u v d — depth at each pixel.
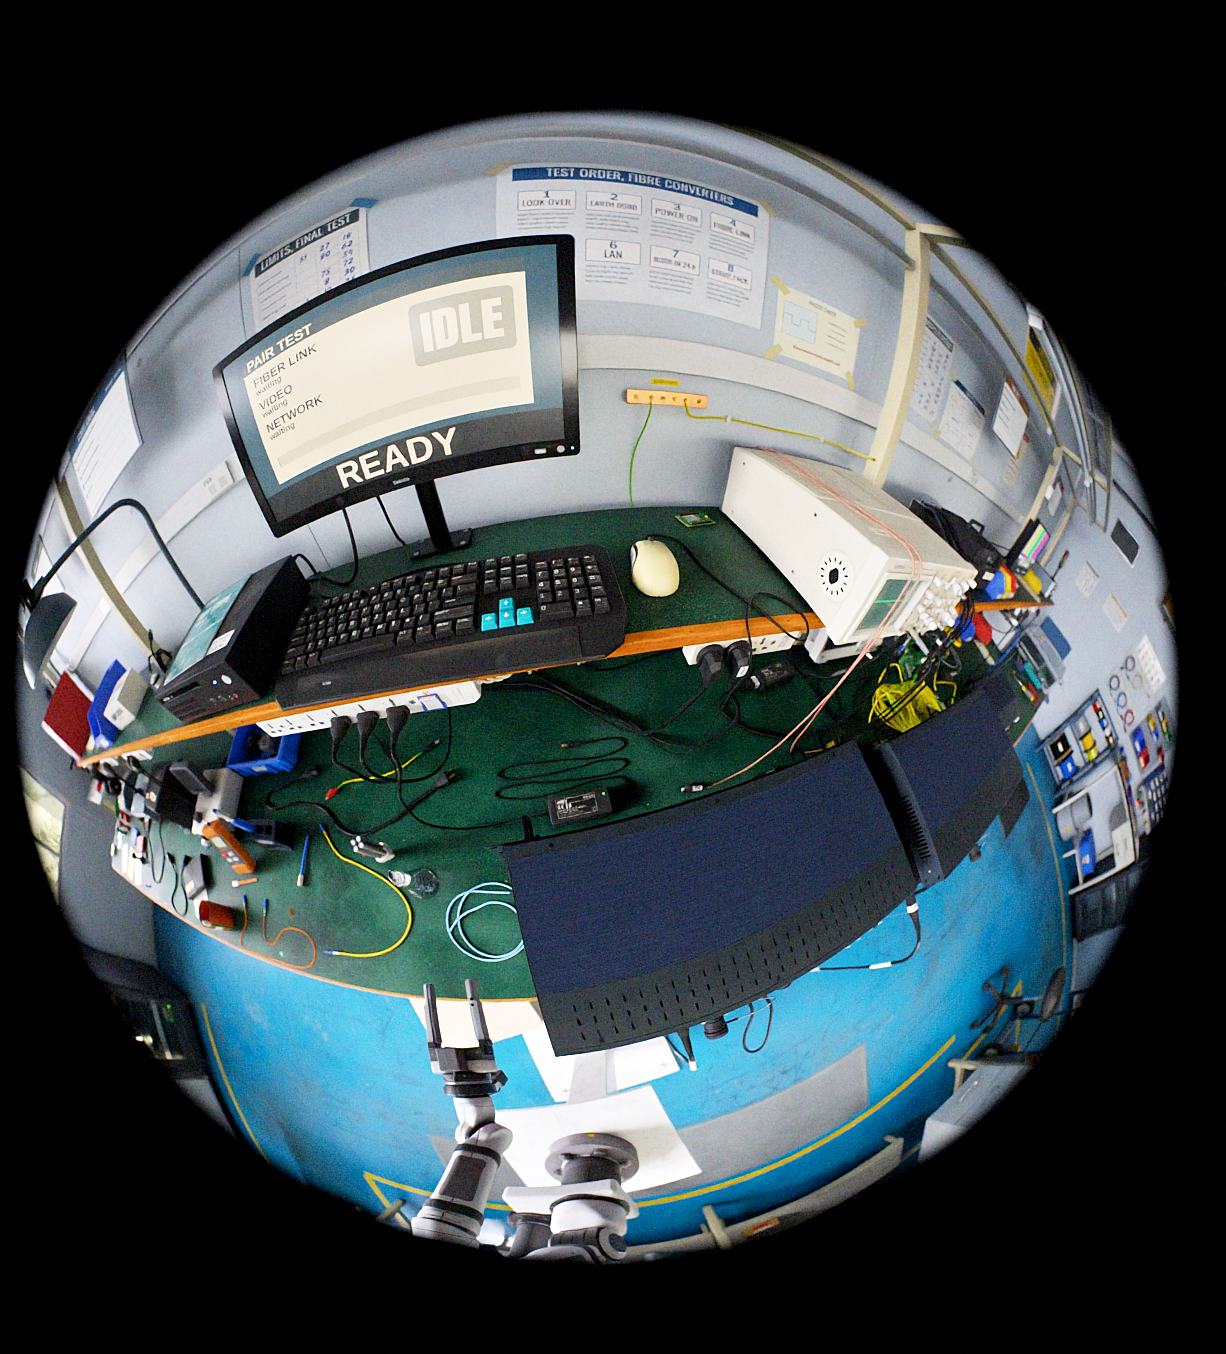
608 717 0.735
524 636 0.332
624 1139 0.196
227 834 0.407
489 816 0.605
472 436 0.298
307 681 0.304
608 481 0.533
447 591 0.359
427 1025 0.256
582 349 0.320
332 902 0.462
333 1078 0.388
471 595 0.354
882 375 0.314
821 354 0.313
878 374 0.315
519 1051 0.694
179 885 0.331
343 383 0.189
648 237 0.160
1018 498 0.482
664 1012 0.199
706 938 0.241
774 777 0.334
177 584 0.339
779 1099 0.442
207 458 0.211
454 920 0.480
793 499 0.351
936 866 0.243
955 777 0.304
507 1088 0.573
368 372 0.192
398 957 0.420
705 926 0.248
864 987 0.703
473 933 0.468
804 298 0.218
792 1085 0.479
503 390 0.262
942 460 0.445
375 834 0.565
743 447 0.433
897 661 0.832
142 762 0.532
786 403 0.414
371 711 0.345
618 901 0.267
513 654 0.324
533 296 0.174
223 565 0.389
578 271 0.213
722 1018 0.198
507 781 0.649
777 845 0.289
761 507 0.423
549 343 0.225
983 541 0.410
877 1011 0.601
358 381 0.196
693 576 0.417
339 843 0.543
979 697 0.386
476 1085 0.180
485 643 0.328
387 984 0.380
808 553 0.356
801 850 0.283
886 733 0.683
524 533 0.490
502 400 0.271
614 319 0.291
